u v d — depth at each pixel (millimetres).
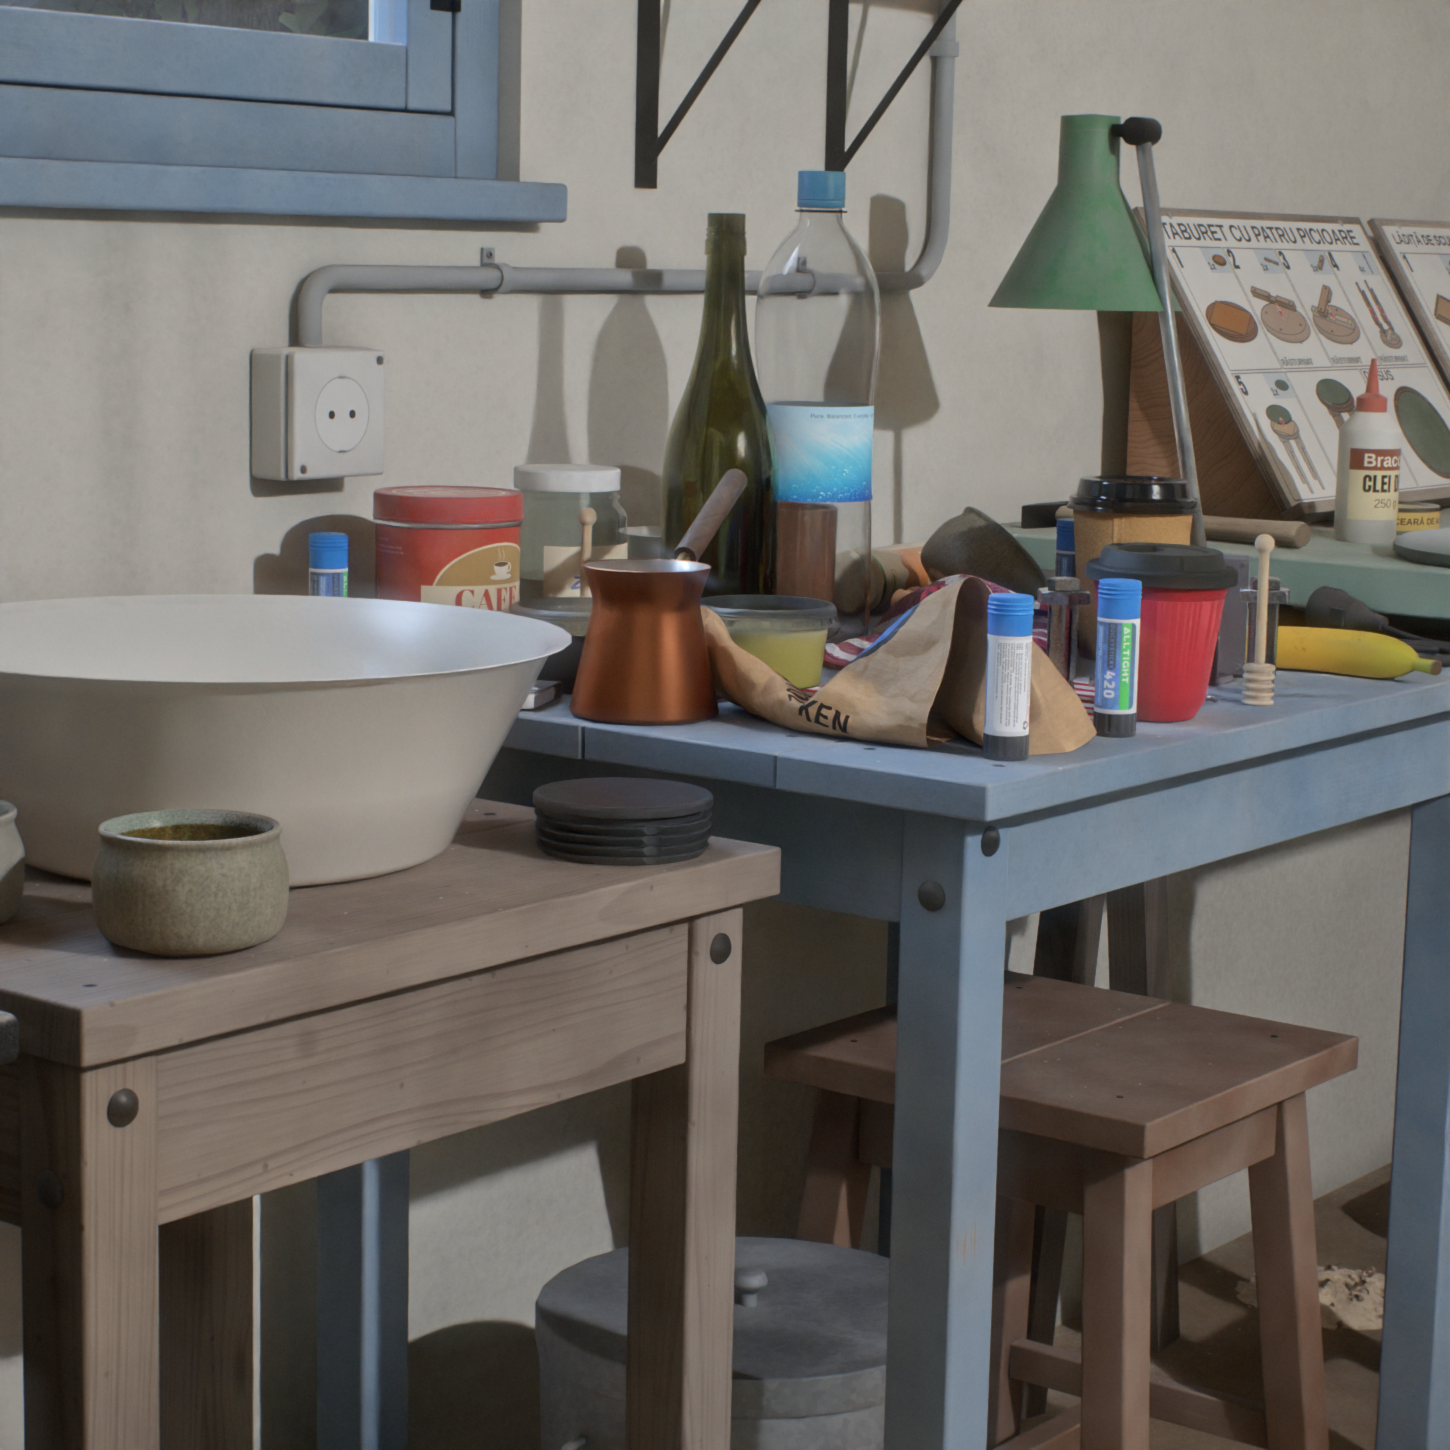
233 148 2015
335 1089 1500
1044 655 1818
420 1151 2239
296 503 2068
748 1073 2549
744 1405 1928
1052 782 1724
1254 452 2723
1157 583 1869
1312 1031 2320
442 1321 2279
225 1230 2000
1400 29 3275
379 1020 1520
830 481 2153
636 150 2303
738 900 1713
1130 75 2852
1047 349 2791
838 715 1799
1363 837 3421
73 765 1545
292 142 2056
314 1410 2180
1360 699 2028
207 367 1992
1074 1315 3026
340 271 2050
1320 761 2069
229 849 1428
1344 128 3199
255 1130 1460
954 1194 1757
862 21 2513
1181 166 2944
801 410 2146
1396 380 2998
